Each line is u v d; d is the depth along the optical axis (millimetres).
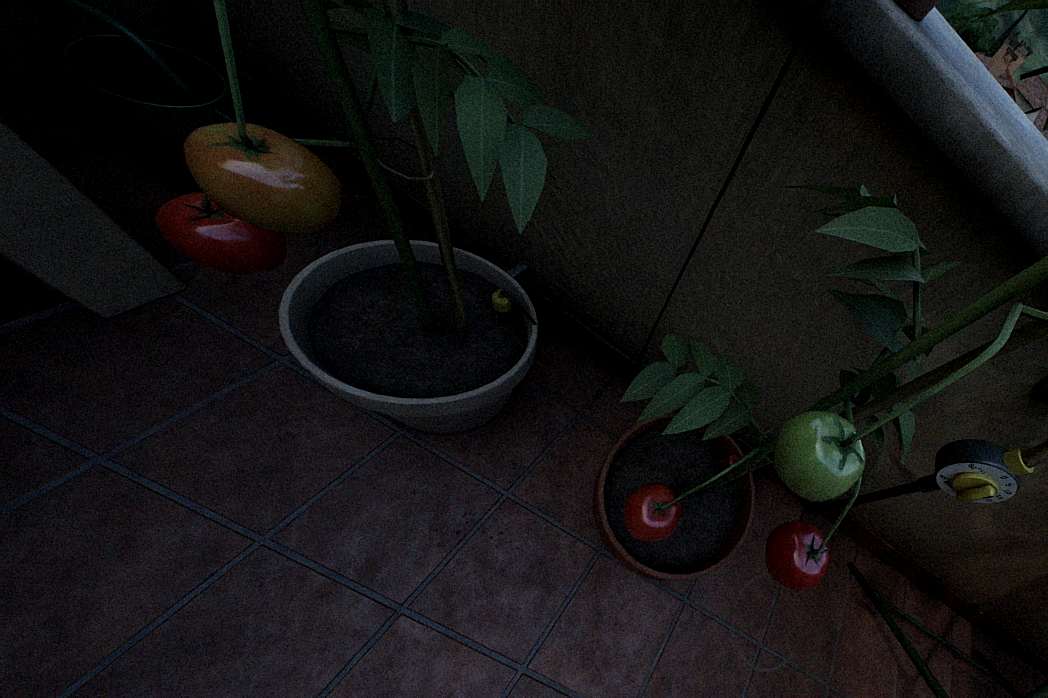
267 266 310
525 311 534
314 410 575
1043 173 350
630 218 550
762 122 394
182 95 598
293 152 204
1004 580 874
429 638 538
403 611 537
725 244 519
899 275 215
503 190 610
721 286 575
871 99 346
